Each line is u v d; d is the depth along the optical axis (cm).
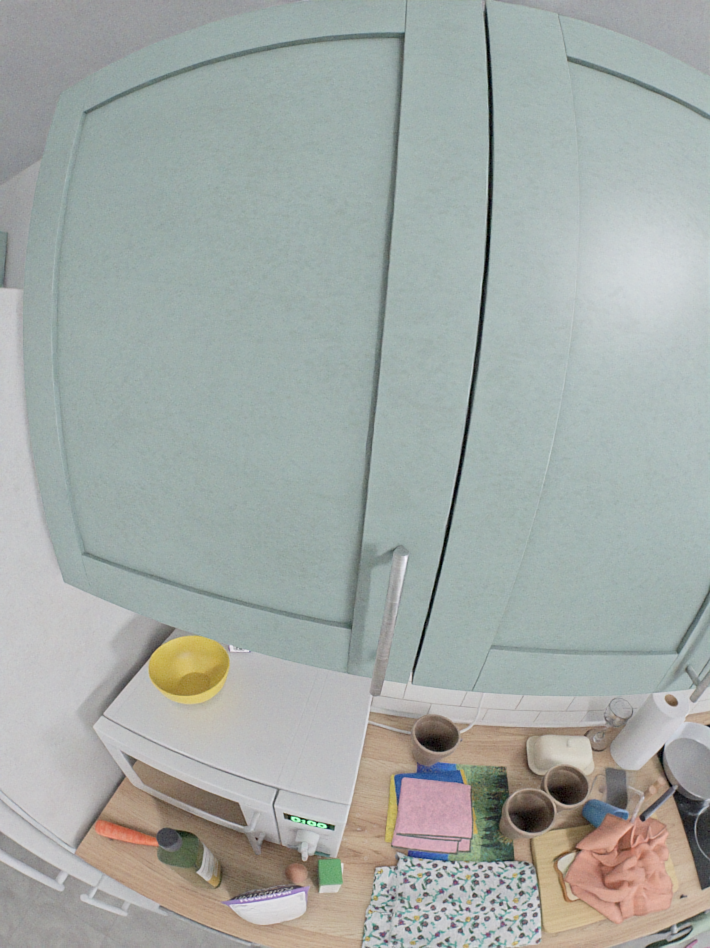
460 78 17.0
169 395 31.5
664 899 21.4
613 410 24.4
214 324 28.5
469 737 75.1
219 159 23.4
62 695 44.2
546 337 23.3
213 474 33.2
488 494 28.0
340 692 61.1
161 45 17.8
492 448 26.8
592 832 40.9
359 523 31.9
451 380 25.8
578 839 43.2
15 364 34.0
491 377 25.1
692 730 59.6
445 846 47.9
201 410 31.3
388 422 27.8
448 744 68.5
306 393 29.1
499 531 28.8
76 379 33.2
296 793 41.5
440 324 24.6
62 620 46.1
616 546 27.8
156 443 33.5
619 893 25.7
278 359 28.6
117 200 25.8
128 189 25.3
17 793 29.1
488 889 37.4
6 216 59.6
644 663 30.1
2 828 23.2
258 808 40.5
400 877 41.9
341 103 20.2
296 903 30.2
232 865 42.1
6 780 28.0
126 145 23.6
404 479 29.0
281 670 64.9
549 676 32.8
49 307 30.2
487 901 34.8
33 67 20.8
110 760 53.6
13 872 47.3
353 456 30.0
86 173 25.0
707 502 24.4
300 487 31.8
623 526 27.1
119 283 28.7
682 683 30.0
